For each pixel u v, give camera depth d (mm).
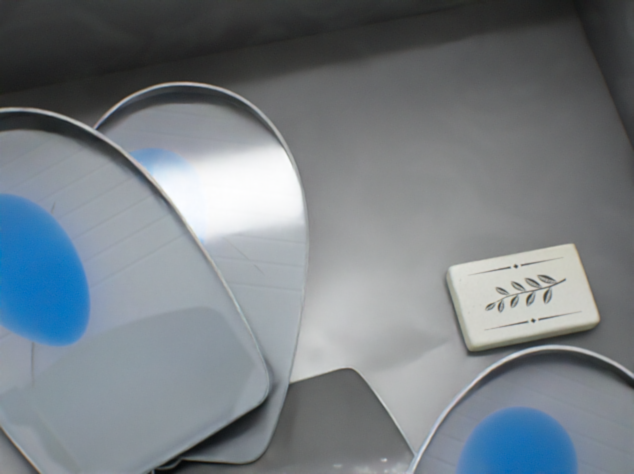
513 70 411
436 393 371
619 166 400
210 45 402
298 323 368
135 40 389
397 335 376
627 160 401
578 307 375
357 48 411
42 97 399
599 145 402
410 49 412
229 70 405
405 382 371
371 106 403
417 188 394
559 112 406
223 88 403
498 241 389
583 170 399
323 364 372
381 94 405
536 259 380
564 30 417
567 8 420
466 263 379
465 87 408
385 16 412
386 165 396
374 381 371
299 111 401
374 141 399
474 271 377
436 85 407
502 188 395
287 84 405
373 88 406
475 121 403
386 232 388
